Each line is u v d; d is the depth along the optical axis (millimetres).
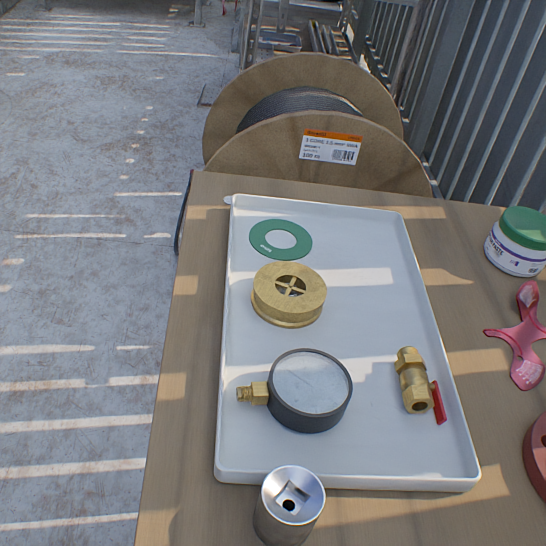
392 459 415
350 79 1471
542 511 400
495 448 438
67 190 1946
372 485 389
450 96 1839
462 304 568
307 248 592
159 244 1793
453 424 444
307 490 350
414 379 448
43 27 3127
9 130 2204
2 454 1180
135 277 1663
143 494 372
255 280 514
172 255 1761
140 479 1189
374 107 1528
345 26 2870
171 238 1824
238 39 3116
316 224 631
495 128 1511
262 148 1210
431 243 641
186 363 463
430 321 518
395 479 384
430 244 640
